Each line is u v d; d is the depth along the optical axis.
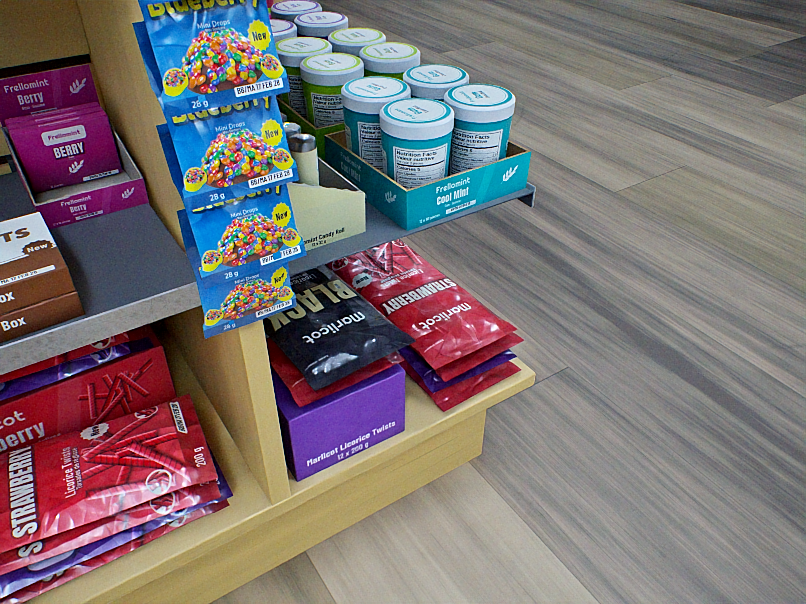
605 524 0.779
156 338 0.678
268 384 0.536
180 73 0.344
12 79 0.578
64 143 0.585
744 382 0.963
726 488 0.818
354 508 0.763
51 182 0.596
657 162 1.522
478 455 0.858
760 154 1.554
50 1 0.583
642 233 1.282
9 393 0.601
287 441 0.616
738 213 1.341
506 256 1.221
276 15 0.783
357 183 0.592
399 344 0.628
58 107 0.609
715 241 1.259
